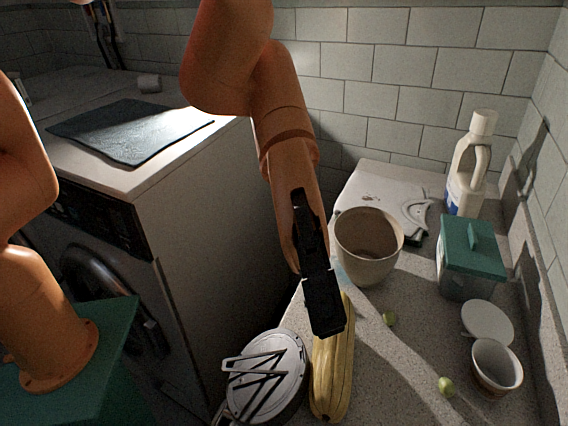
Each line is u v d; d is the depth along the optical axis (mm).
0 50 1587
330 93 1092
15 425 456
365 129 1093
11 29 1613
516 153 861
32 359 469
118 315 598
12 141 408
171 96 1135
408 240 751
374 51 960
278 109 321
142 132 869
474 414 470
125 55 1495
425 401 487
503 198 859
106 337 562
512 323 584
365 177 931
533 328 539
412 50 908
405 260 721
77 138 853
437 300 632
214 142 865
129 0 1329
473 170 781
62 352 495
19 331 439
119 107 1051
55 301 476
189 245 842
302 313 623
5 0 1574
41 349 468
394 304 629
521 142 835
